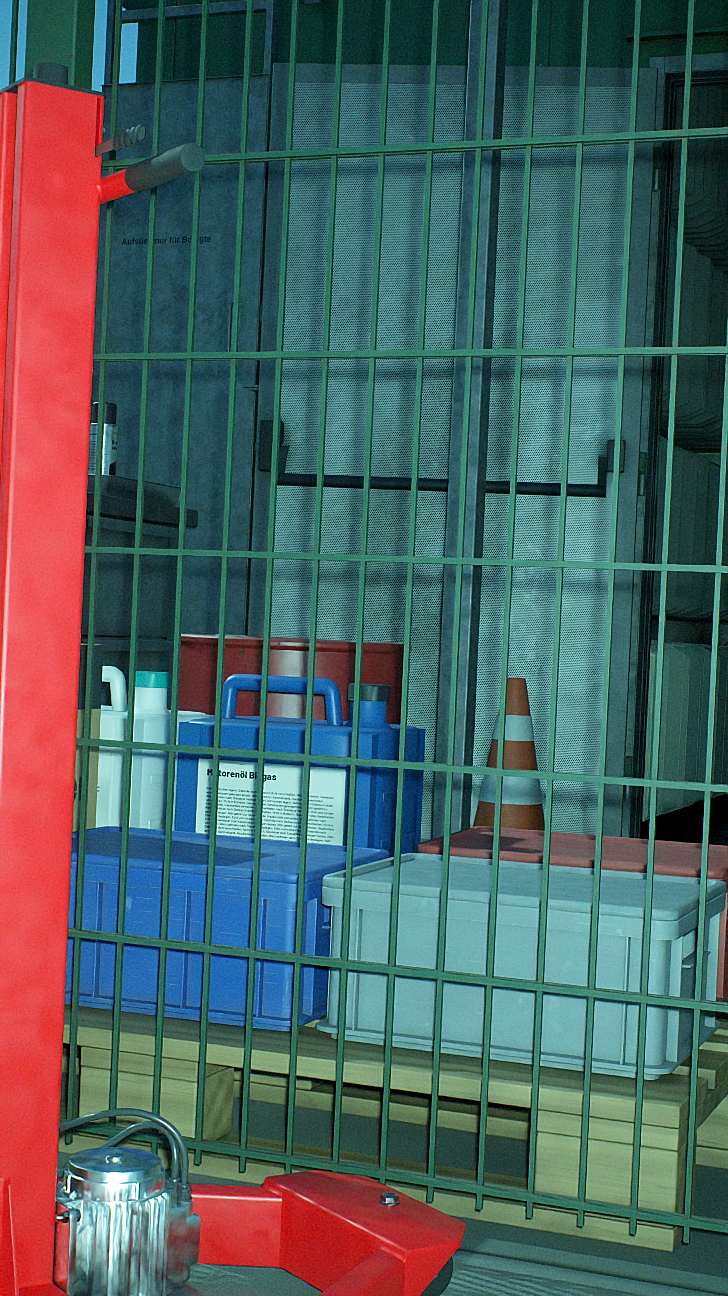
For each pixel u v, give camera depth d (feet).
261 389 16.293
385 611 16.182
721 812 22.625
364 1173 6.151
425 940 6.845
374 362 6.179
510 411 16.050
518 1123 7.518
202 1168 6.829
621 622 15.964
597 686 15.985
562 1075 6.577
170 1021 7.168
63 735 4.832
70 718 4.841
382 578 16.183
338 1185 5.731
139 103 17.065
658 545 17.953
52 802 4.822
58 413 4.793
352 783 6.194
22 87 4.730
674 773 19.154
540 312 16.016
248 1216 5.684
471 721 12.390
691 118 18.454
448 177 16.094
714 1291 5.854
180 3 17.803
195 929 7.184
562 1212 6.350
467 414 6.057
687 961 6.853
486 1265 5.999
